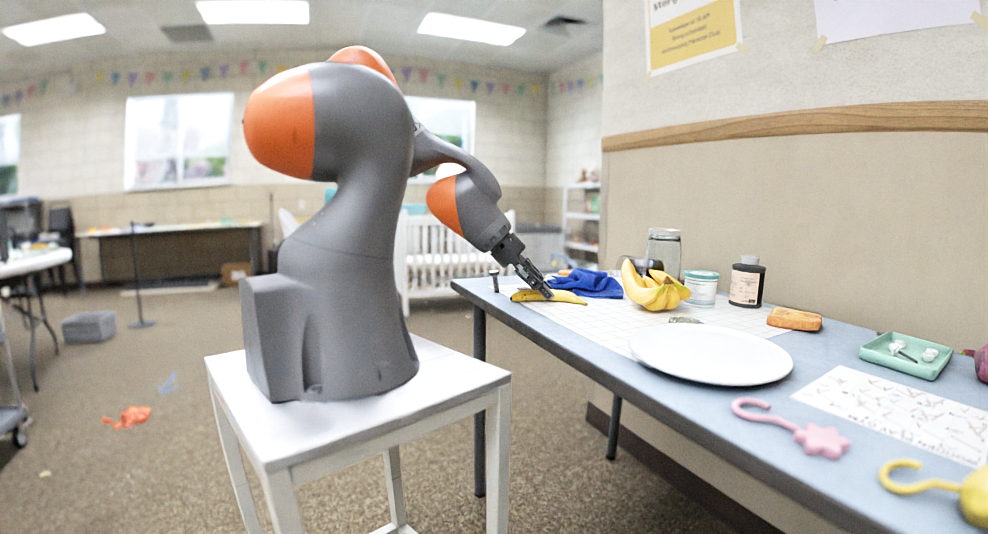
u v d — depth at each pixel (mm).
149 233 3990
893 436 352
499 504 655
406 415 493
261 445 388
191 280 4224
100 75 3556
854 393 471
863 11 692
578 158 5703
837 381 515
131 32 3151
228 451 617
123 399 1649
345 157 509
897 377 506
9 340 2006
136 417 1485
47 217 3539
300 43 4530
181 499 1097
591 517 1249
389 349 559
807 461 339
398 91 538
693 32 1195
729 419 437
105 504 944
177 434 1470
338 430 438
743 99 1070
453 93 5743
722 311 935
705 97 1196
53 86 3259
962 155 556
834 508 279
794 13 866
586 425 1862
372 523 1175
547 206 6556
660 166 1412
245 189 4782
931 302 648
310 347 512
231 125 4635
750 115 1051
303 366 505
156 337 2601
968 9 462
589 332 769
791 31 888
